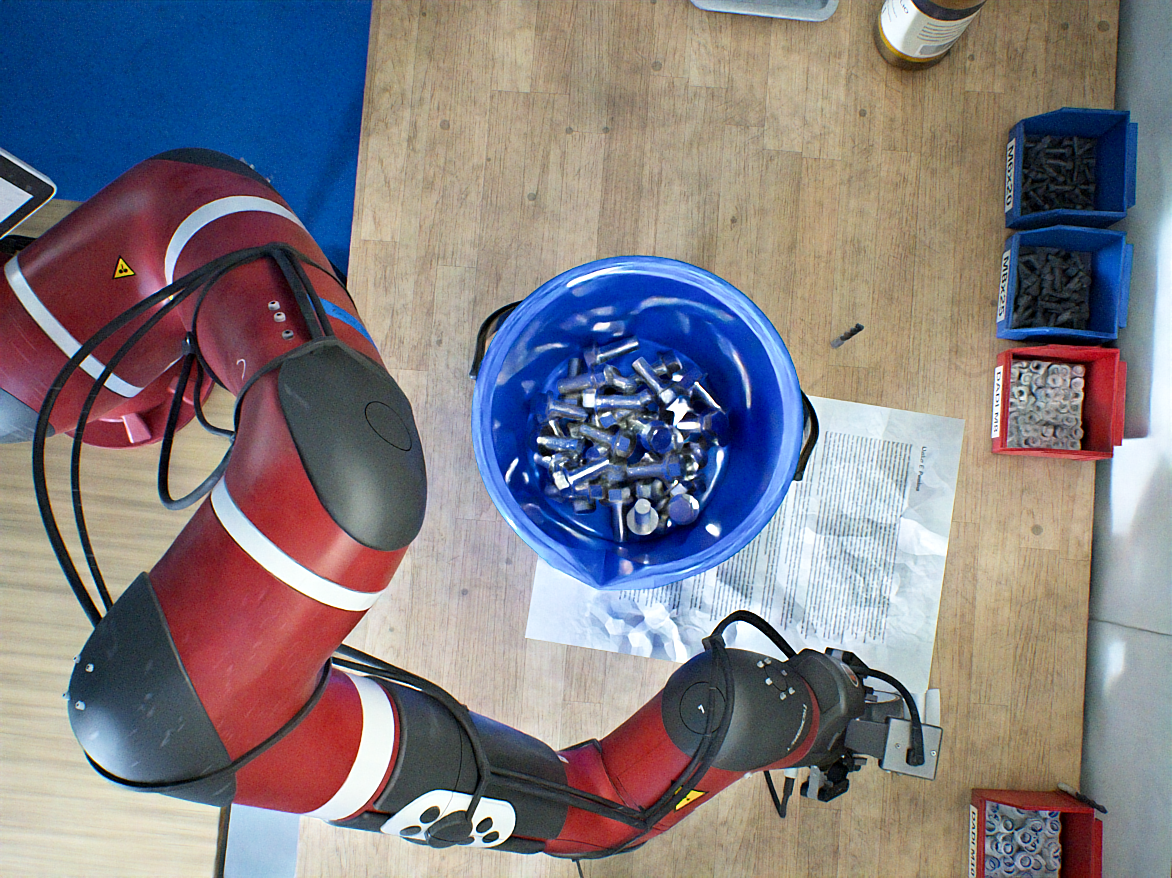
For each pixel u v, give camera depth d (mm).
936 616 1203
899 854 1189
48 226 1232
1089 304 1214
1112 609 1194
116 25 2165
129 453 1217
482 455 945
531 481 1169
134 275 841
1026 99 1235
